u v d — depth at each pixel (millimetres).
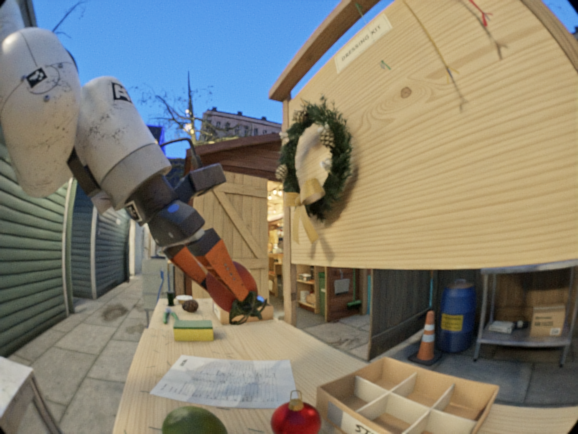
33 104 55
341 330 2574
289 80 684
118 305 2958
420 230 313
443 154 275
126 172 154
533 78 111
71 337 1335
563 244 102
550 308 697
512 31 107
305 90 666
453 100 246
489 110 193
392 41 336
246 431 187
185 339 473
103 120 138
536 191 143
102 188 158
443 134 271
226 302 219
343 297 3122
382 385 272
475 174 227
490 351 1136
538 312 769
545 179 129
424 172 308
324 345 483
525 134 148
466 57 203
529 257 149
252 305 214
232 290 200
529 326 899
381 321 1679
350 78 467
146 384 250
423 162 309
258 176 2772
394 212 363
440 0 200
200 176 222
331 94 538
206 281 239
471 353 1255
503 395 552
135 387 230
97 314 2263
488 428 86
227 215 2418
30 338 823
